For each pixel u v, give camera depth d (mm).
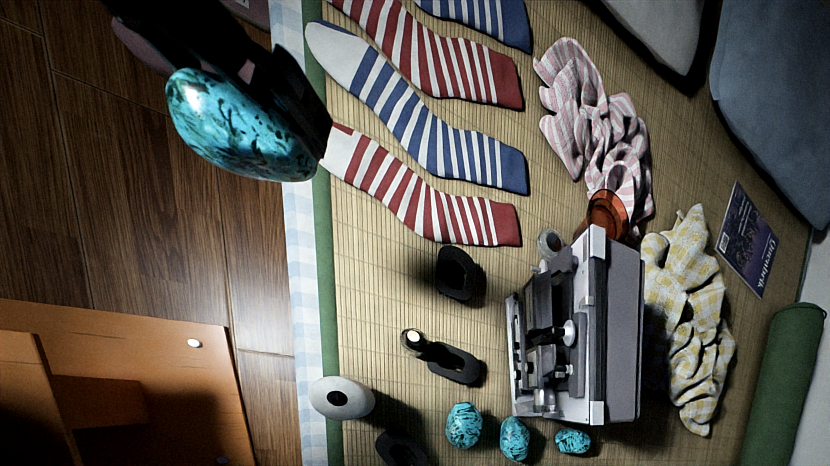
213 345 697
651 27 564
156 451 683
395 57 431
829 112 818
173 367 673
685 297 645
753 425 1054
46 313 579
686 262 682
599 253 414
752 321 1013
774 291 1046
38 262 570
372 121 436
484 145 508
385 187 452
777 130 758
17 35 520
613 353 476
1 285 556
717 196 819
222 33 188
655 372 724
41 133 547
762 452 1022
